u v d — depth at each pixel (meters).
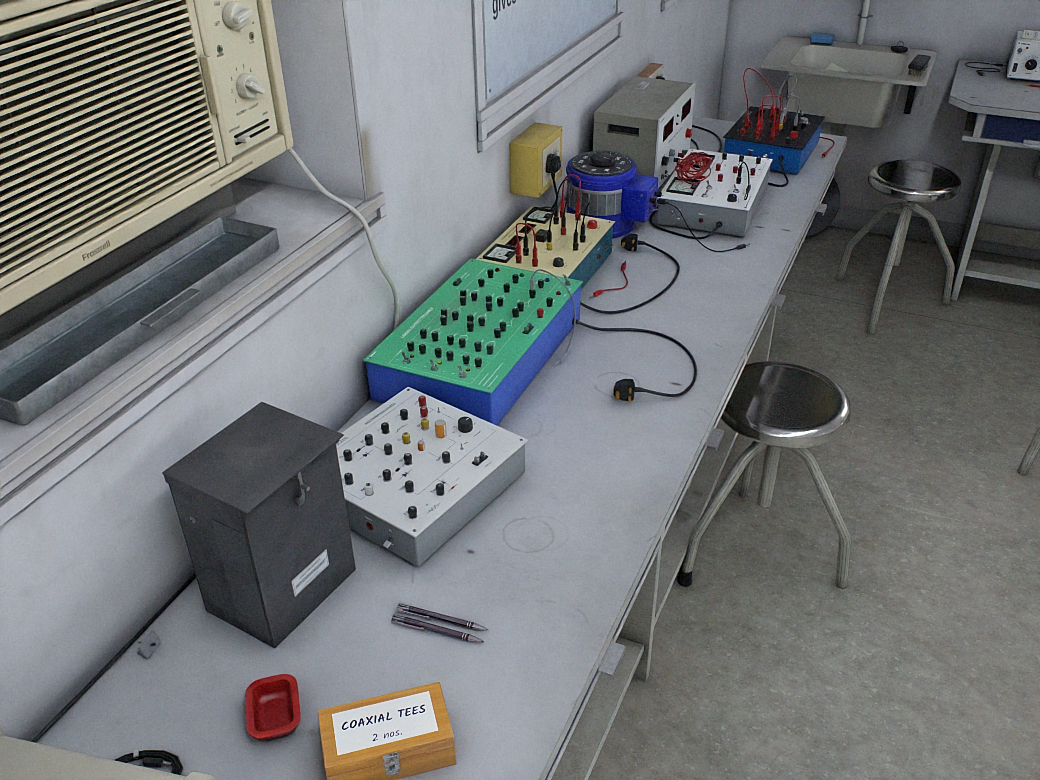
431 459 1.513
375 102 1.597
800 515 2.572
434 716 1.144
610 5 2.499
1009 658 2.177
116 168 1.268
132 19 1.237
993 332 3.318
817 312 3.441
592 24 2.412
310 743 1.181
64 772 0.937
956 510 2.582
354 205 1.618
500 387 1.665
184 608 1.362
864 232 3.449
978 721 2.042
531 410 1.742
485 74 1.939
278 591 1.270
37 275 1.143
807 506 2.601
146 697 1.239
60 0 1.087
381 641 1.310
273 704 1.224
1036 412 2.938
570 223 2.185
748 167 2.462
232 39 1.370
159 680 1.261
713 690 2.114
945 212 3.798
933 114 3.625
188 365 1.302
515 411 1.740
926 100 3.609
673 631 2.251
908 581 2.373
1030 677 2.134
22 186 1.102
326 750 1.109
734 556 2.449
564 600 1.367
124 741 1.186
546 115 2.284
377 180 1.645
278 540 1.237
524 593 1.379
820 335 3.314
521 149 2.122
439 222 1.906
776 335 3.317
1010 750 1.984
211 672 1.270
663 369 1.847
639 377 1.825
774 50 3.532
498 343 1.752
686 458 1.625
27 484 1.100
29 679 1.183
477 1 1.827
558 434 1.683
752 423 2.095
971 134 3.159
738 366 1.866
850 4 3.542
